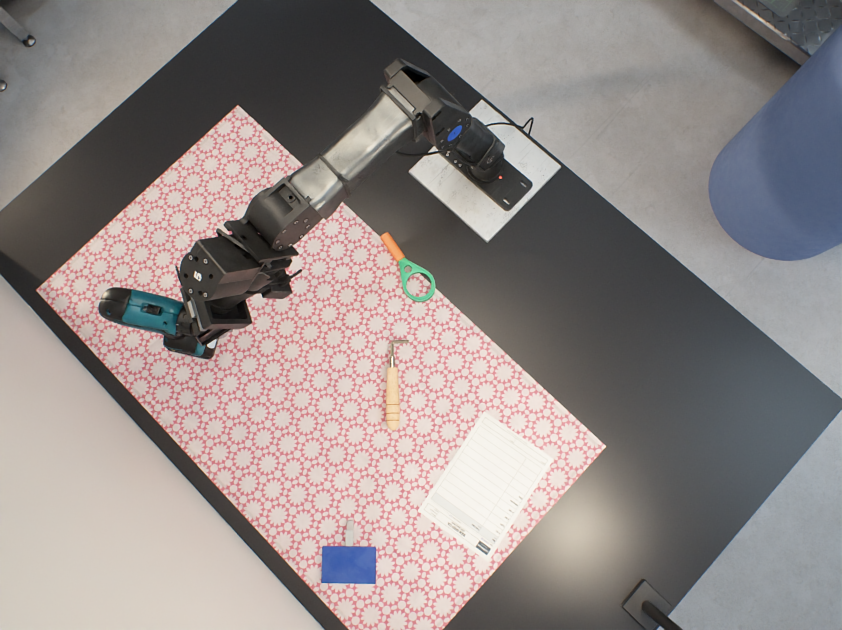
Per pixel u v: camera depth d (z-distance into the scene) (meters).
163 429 1.100
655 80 2.018
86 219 1.185
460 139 0.859
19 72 2.102
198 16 2.122
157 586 0.744
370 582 1.032
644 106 2.001
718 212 1.892
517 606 1.023
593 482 1.058
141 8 2.136
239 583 0.918
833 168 1.400
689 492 1.050
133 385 1.117
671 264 1.129
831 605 1.690
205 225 1.173
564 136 1.990
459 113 0.760
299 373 1.111
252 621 0.857
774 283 1.872
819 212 1.549
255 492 1.072
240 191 1.185
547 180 1.160
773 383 1.081
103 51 2.107
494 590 1.029
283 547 1.053
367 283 1.140
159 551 0.813
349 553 1.039
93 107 2.066
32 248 1.176
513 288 1.130
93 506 0.775
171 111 1.224
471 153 0.967
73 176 1.203
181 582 0.794
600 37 2.056
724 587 1.708
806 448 1.058
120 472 0.906
